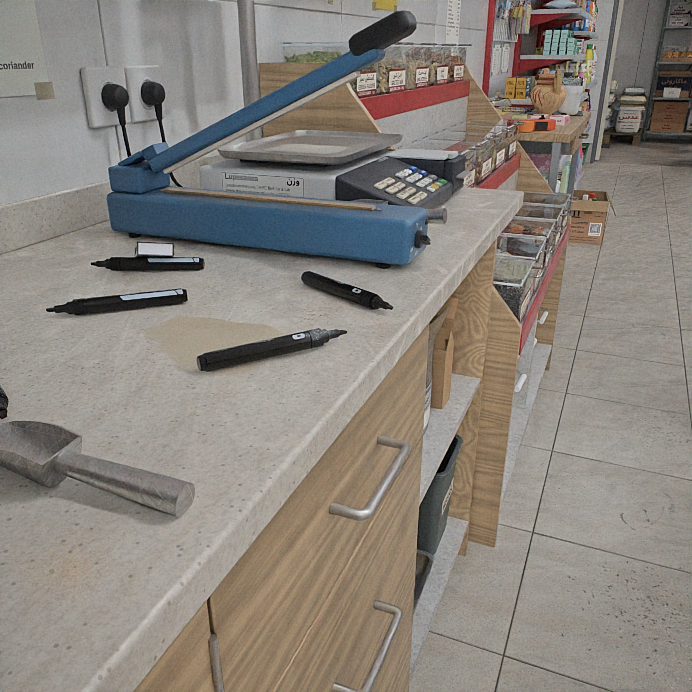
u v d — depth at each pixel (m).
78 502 0.383
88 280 0.755
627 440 2.047
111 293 0.714
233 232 0.850
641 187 5.806
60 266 0.805
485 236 0.933
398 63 1.688
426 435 1.174
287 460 0.422
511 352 1.390
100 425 0.461
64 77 0.916
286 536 0.490
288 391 0.506
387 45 0.725
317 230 0.800
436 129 1.933
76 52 0.928
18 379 0.527
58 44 0.898
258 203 0.842
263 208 0.823
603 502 1.768
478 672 1.286
